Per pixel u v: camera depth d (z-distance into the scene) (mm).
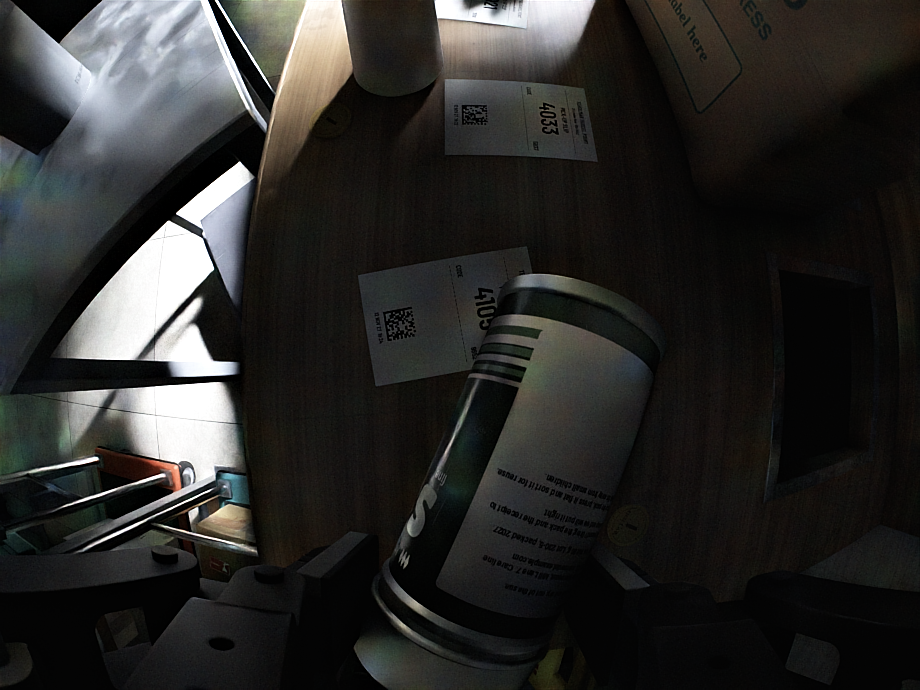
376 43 159
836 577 257
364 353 201
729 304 210
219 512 787
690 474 203
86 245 181
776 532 203
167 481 839
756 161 149
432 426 200
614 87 216
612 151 212
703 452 204
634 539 198
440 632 60
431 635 61
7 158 179
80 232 181
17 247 177
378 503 197
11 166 179
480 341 203
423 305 203
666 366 206
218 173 224
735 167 166
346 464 197
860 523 207
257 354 199
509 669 59
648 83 217
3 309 173
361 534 88
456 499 71
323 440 198
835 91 82
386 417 200
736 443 206
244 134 207
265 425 197
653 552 200
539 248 207
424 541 71
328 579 56
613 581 59
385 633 64
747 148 151
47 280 177
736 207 207
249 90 1087
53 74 135
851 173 132
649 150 214
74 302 201
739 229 213
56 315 189
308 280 202
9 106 107
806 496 206
